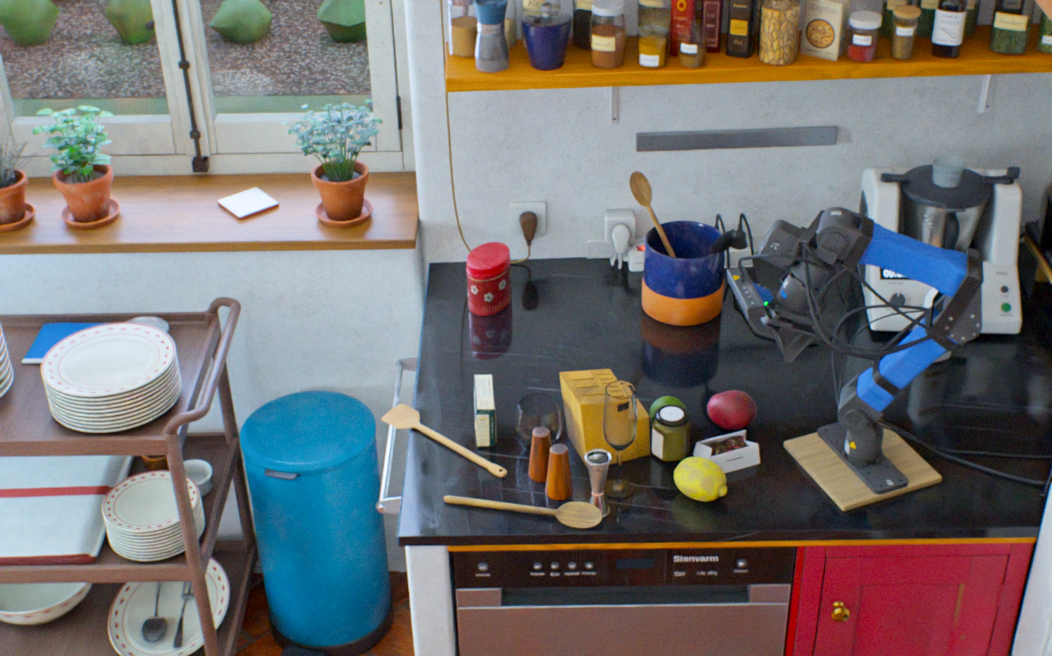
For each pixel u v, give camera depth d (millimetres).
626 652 2637
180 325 3175
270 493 3149
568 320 3024
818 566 2524
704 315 2996
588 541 2470
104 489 3166
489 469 2599
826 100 3067
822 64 2821
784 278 3156
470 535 2461
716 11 2823
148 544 2980
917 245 2343
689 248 3079
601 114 3058
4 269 3168
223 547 3547
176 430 2792
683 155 3121
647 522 2483
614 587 2589
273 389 3352
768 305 2420
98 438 2798
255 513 3250
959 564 2526
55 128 3068
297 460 3102
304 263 3166
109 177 3130
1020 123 3122
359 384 3346
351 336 3272
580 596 2594
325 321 3250
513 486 2569
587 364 2887
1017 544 2500
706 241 3049
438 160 3097
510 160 3106
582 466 2614
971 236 2987
